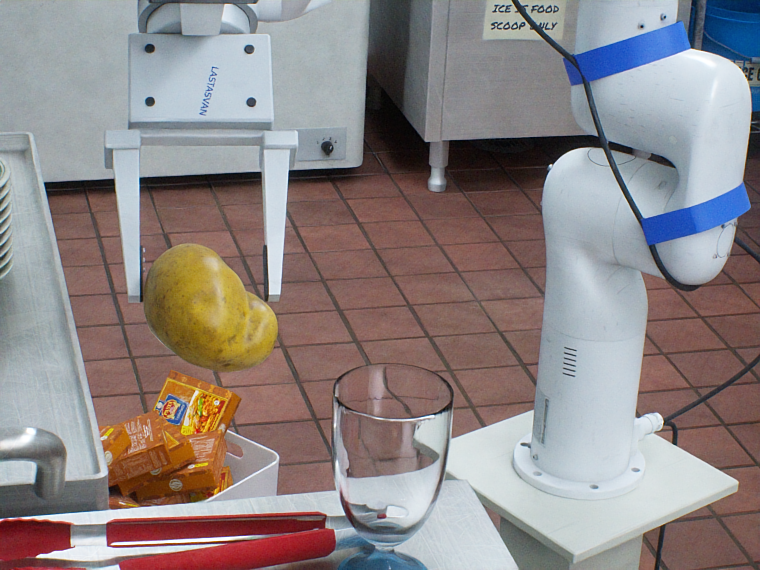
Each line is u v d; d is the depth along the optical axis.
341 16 4.237
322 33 4.243
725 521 3.052
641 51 1.480
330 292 3.838
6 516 1.451
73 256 3.937
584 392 1.609
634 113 1.485
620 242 1.532
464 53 4.216
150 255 3.963
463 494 1.351
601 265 1.577
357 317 3.725
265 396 3.387
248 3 1.050
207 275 0.993
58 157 4.201
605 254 1.555
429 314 3.756
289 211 4.238
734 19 4.483
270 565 1.241
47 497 1.444
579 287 1.574
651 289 3.936
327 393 3.411
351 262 3.983
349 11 4.237
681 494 1.654
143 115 1.058
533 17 4.222
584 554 1.562
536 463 1.669
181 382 2.977
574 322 1.587
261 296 3.800
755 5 4.743
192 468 2.788
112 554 1.250
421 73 4.273
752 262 4.099
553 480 1.647
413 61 4.335
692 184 1.473
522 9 1.510
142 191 4.309
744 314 3.841
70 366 1.679
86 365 3.465
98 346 3.542
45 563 1.235
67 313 1.736
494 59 4.242
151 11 1.091
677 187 1.496
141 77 1.069
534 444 1.670
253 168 4.340
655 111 1.472
